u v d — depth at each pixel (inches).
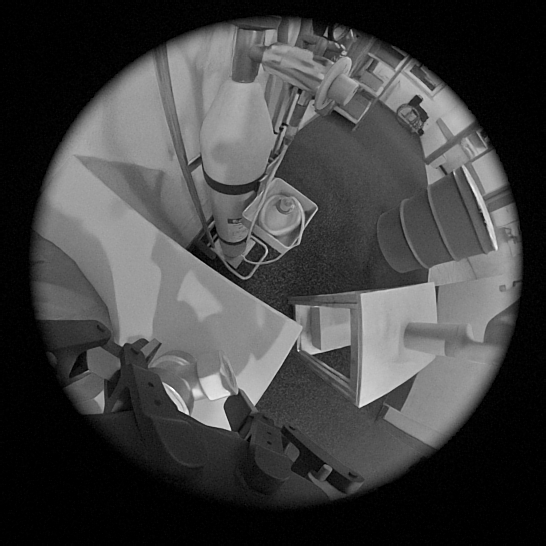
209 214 33.88
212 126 7.39
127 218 5.03
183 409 2.57
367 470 30.56
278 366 5.44
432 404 23.76
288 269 39.82
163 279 5.07
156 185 14.80
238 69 4.68
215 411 4.47
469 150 75.08
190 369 3.55
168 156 13.56
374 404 37.86
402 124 96.25
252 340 5.42
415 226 35.51
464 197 20.34
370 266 46.65
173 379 2.95
